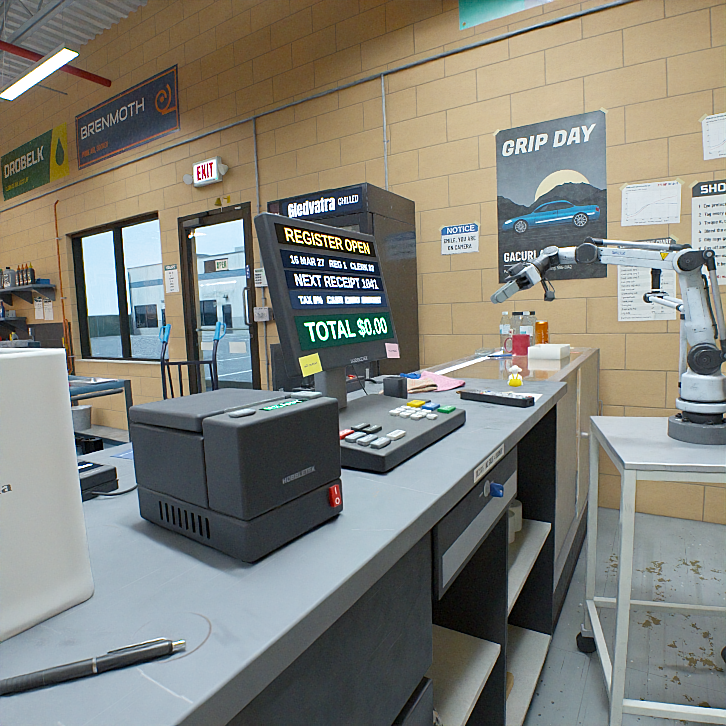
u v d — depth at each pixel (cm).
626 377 261.5
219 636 34.5
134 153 464.4
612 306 261.4
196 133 415.8
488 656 99.0
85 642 33.9
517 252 284.8
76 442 254.5
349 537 49.8
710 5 221.0
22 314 627.0
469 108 290.0
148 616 37.1
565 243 270.3
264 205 383.5
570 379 193.8
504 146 281.7
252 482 44.1
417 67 304.2
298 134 358.7
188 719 27.5
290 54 354.7
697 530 239.4
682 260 116.7
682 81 231.7
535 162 273.6
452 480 65.3
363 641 46.3
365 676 46.8
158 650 32.0
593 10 246.9
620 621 110.1
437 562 61.7
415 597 56.4
